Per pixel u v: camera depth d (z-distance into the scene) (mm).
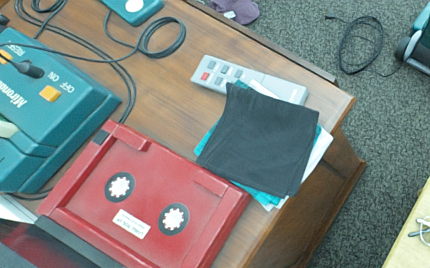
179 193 427
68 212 412
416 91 1274
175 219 416
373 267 1071
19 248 313
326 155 657
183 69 519
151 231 412
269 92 468
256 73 493
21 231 354
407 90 1276
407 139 1211
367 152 1197
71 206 423
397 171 1173
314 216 872
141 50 527
